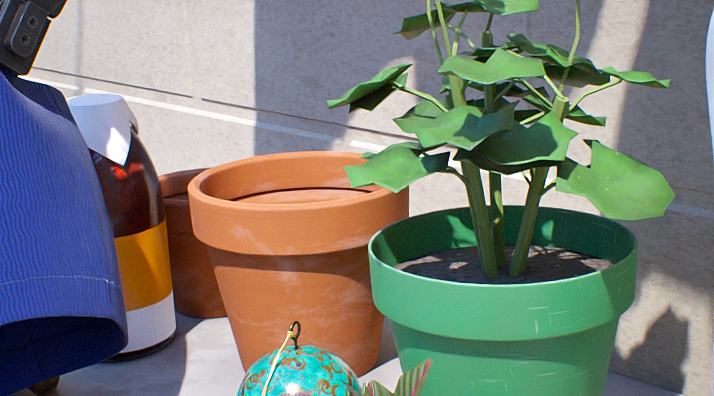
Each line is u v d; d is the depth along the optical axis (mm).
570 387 714
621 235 764
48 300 769
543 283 676
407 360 737
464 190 973
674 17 810
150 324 957
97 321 839
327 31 1049
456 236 819
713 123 585
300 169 969
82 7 1312
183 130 1226
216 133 1188
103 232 813
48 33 1373
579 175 677
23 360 813
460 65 648
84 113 921
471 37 936
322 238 839
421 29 790
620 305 709
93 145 919
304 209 831
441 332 695
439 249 816
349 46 1033
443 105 730
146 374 931
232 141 1173
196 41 1182
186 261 1012
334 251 844
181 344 983
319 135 1086
